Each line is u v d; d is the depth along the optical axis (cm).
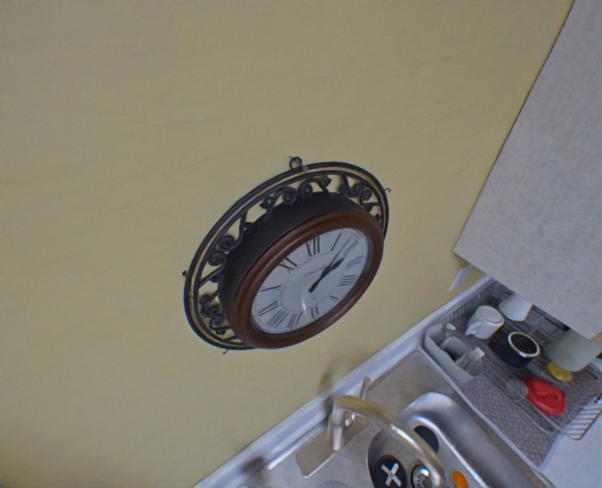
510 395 82.4
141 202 21.4
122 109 17.5
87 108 16.6
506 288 114.2
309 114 24.9
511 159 49.3
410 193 42.3
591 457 73.5
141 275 25.1
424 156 38.6
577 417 79.6
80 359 26.9
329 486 75.7
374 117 29.3
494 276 61.5
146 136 19.0
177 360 35.1
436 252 63.6
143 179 20.5
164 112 18.8
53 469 34.2
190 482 62.9
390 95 28.8
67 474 36.3
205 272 29.1
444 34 28.0
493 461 79.4
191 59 17.9
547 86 41.6
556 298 52.4
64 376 27.0
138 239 23.0
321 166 27.4
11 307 20.8
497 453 76.8
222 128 21.5
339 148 29.2
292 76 22.1
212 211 25.3
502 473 78.2
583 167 41.8
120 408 34.5
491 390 85.7
